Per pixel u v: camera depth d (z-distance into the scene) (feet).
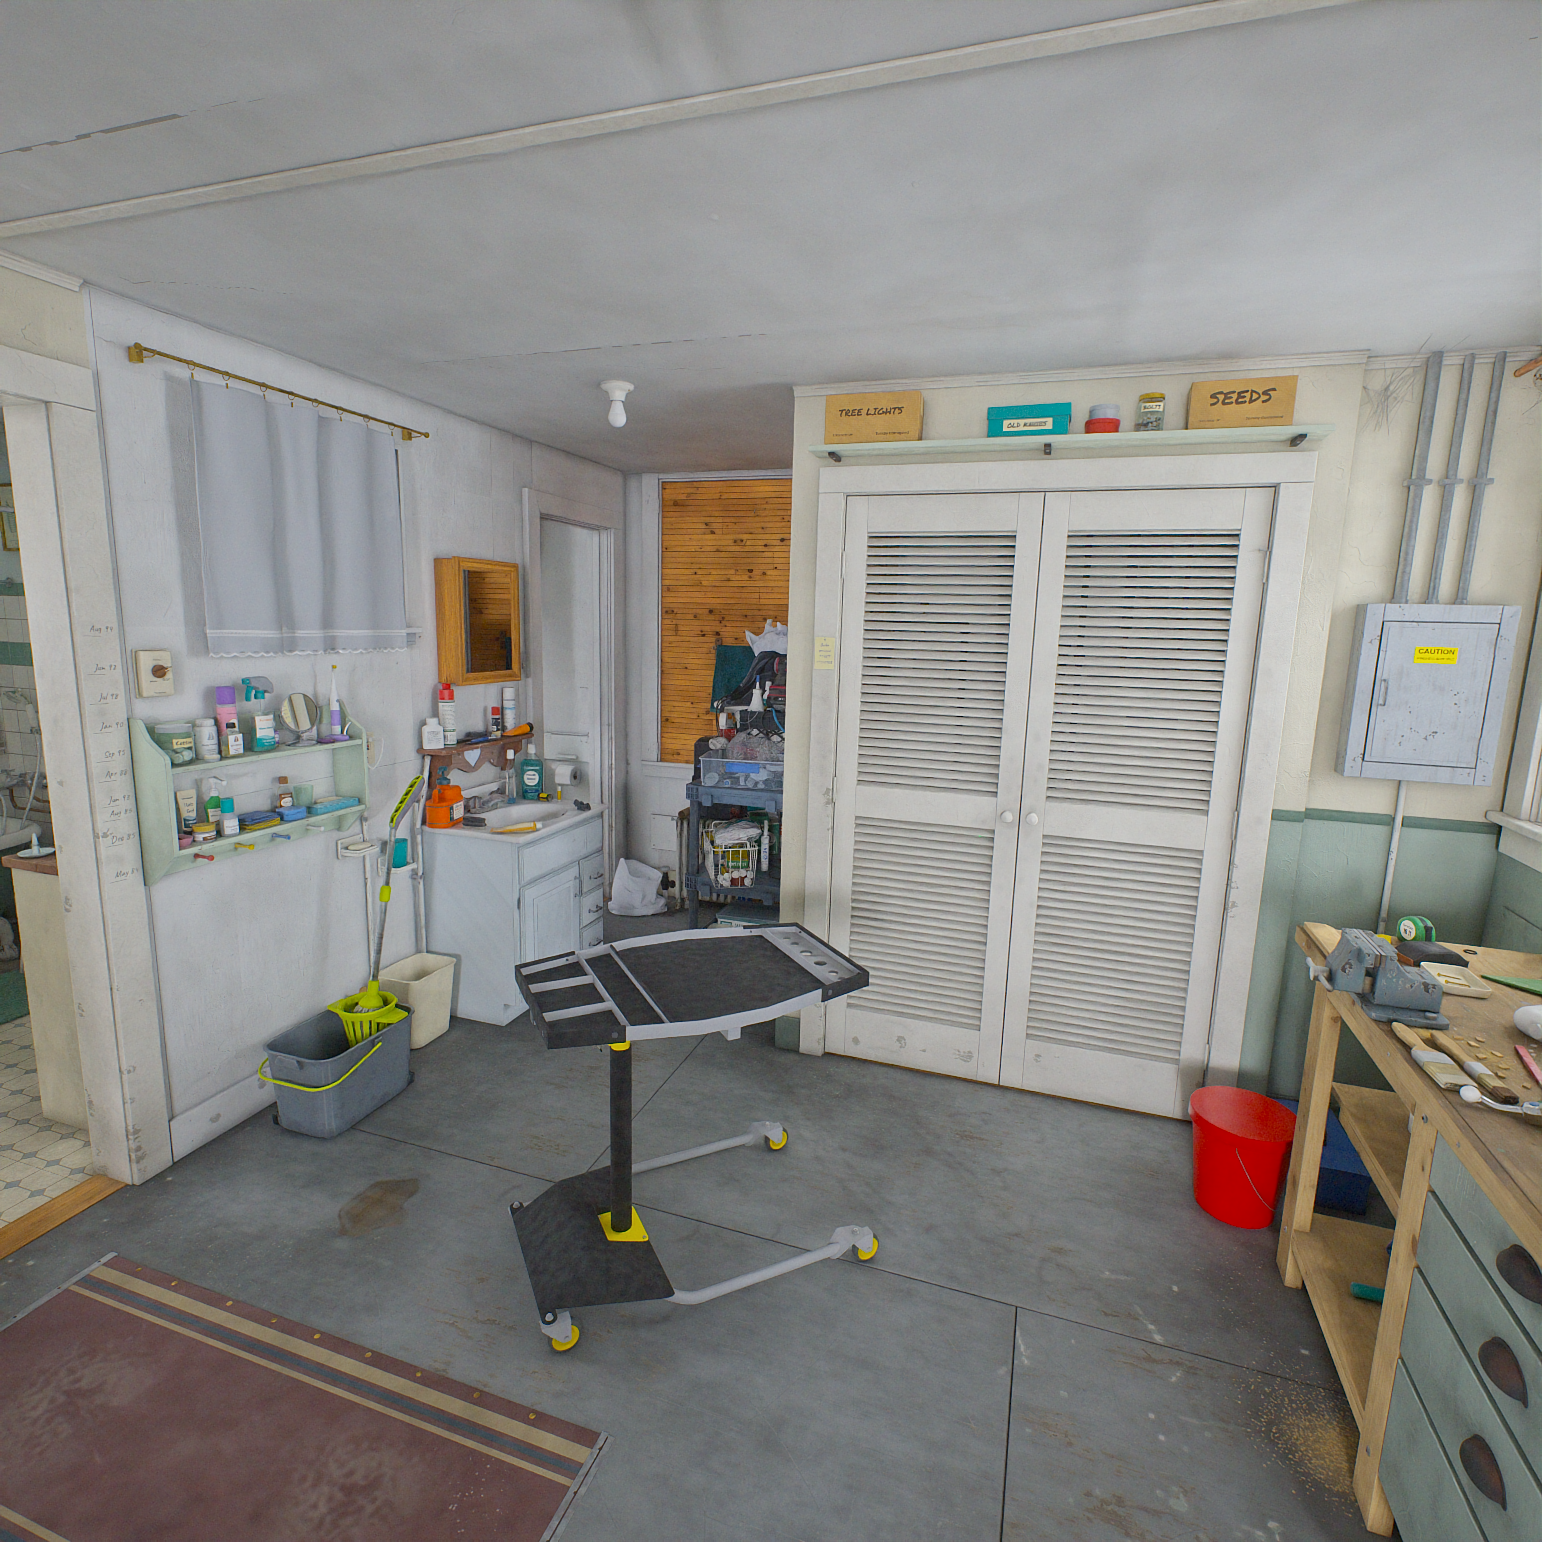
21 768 13.499
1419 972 5.342
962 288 6.477
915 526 9.180
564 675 16.036
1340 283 6.198
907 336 7.588
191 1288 6.612
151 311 7.348
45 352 6.623
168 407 7.550
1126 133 4.401
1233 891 8.645
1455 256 5.712
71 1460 5.262
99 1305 6.428
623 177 4.978
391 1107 9.119
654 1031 5.938
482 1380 5.902
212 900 8.327
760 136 4.518
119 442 7.187
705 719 15.561
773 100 4.160
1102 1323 6.531
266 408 8.263
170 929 7.946
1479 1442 3.932
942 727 9.471
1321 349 7.636
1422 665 7.820
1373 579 8.107
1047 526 8.755
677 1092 9.557
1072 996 9.408
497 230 5.710
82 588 6.945
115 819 7.335
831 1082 9.852
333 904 9.759
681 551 15.227
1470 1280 4.160
